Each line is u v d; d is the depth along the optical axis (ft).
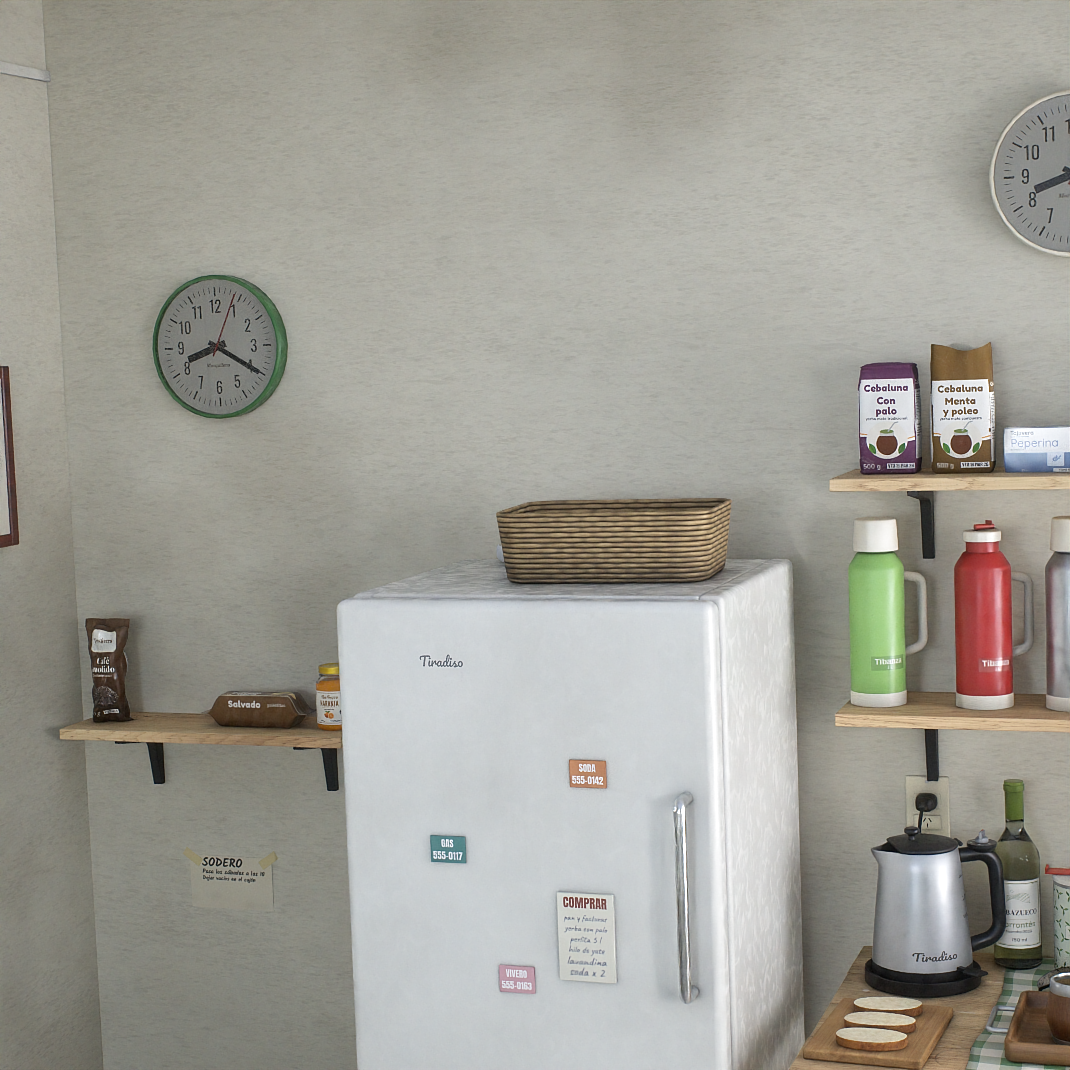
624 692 9.666
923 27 10.905
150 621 12.767
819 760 11.480
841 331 11.204
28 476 12.424
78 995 12.925
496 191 11.762
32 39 12.485
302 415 12.294
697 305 11.449
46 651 12.600
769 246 11.286
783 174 11.222
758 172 11.265
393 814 10.115
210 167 12.328
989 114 10.839
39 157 12.551
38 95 12.544
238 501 12.488
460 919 10.054
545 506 11.117
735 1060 9.902
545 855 9.876
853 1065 9.575
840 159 11.114
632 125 11.467
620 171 11.515
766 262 11.300
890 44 10.969
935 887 10.518
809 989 11.630
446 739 9.983
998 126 10.831
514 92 11.669
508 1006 10.017
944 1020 9.999
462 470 11.998
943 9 10.862
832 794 11.476
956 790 11.249
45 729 12.586
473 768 9.953
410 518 12.134
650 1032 9.792
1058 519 10.483
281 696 12.096
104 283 12.637
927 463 11.125
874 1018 9.918
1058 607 10.481
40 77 12.506
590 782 9.752
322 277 12.164
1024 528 10.992
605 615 9.658
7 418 12.096
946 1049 9.741
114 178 12.544
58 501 12.734
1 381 12.061
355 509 12.243
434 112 11.836
